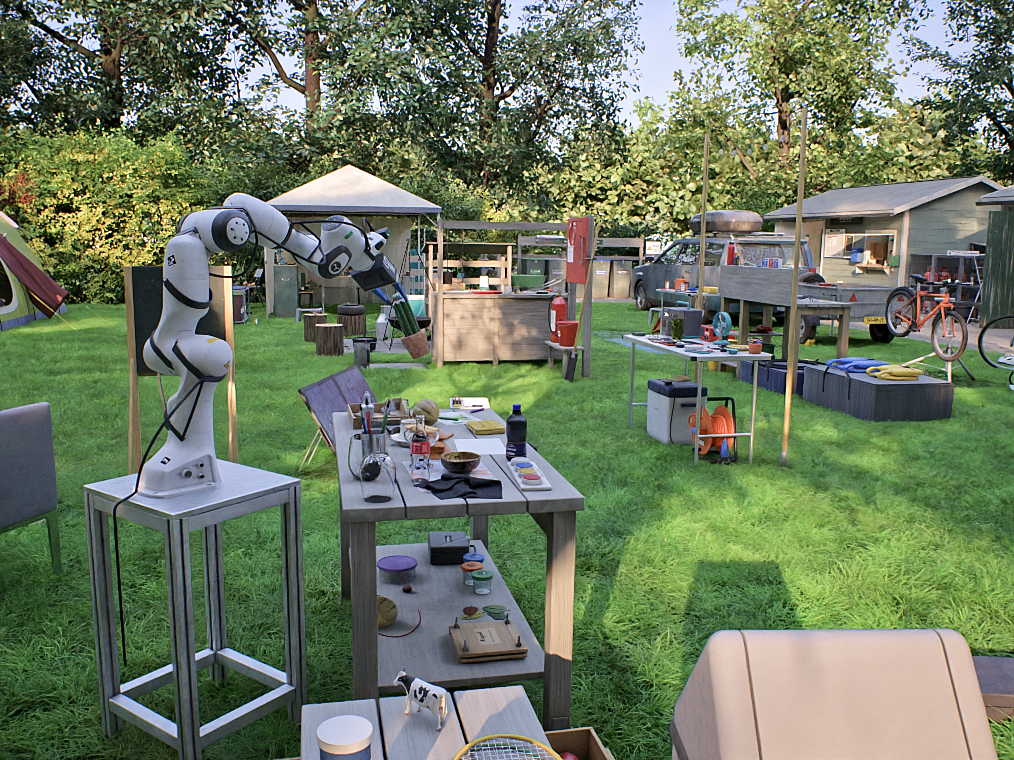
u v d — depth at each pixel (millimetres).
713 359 5158
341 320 12286
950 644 1118
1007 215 14786
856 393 6916
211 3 20866
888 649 1113
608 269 21771
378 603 2538
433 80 22434
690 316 6082
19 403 6701
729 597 3224
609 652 2837
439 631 2546
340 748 1205
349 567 3251
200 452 2203
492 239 22582
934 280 18123
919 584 3463
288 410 6773
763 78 25418
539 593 3336
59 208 17883
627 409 7070
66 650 2786
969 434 6325
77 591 3223
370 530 2092
